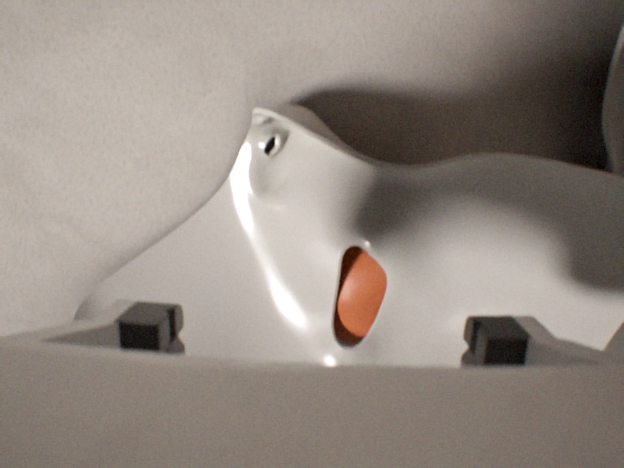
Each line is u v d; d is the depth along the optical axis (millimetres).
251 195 182
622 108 195
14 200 172
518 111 198
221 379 57
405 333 177
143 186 181
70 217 179
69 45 156
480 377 58
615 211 123
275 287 187
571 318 147
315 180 171
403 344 177
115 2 154
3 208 172
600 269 135
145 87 167
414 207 156
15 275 184
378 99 185
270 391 55
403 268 163
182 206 187
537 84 195
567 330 149
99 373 57
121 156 175
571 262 141
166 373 58
